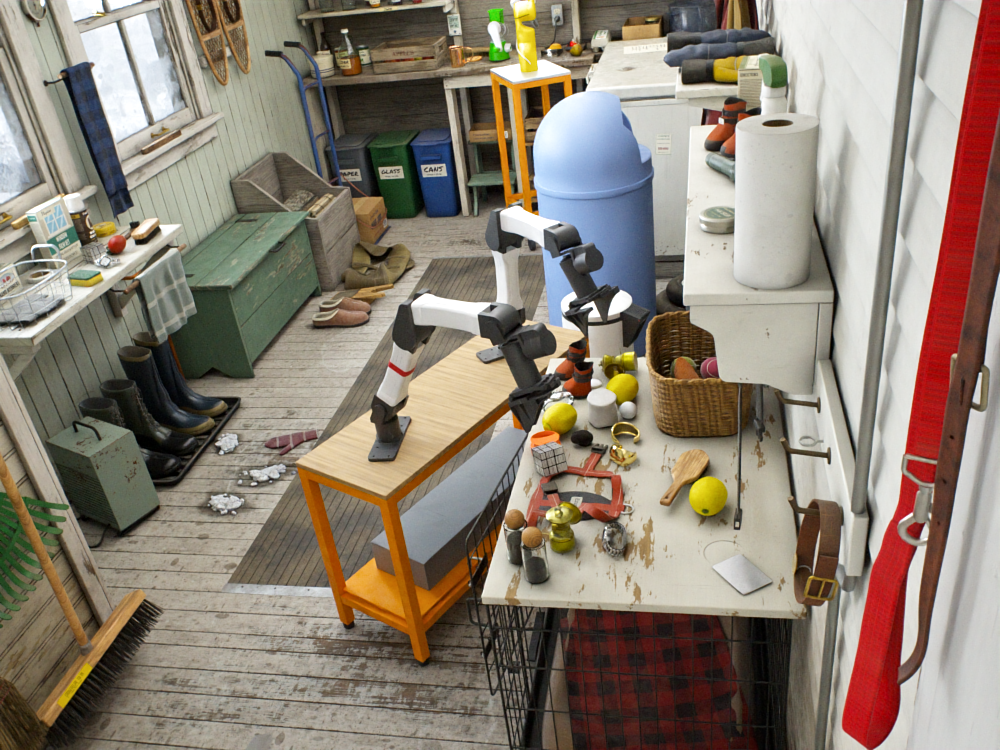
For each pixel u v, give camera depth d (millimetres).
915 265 854
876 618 726
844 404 1256
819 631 1521
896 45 904
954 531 615
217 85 4466
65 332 3401
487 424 2449
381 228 5454
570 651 2353
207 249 4213
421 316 2054
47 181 3322
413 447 2334
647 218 3569
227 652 2602
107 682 2386
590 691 2262
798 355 1384
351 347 4207
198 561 2974
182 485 3372
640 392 2343
